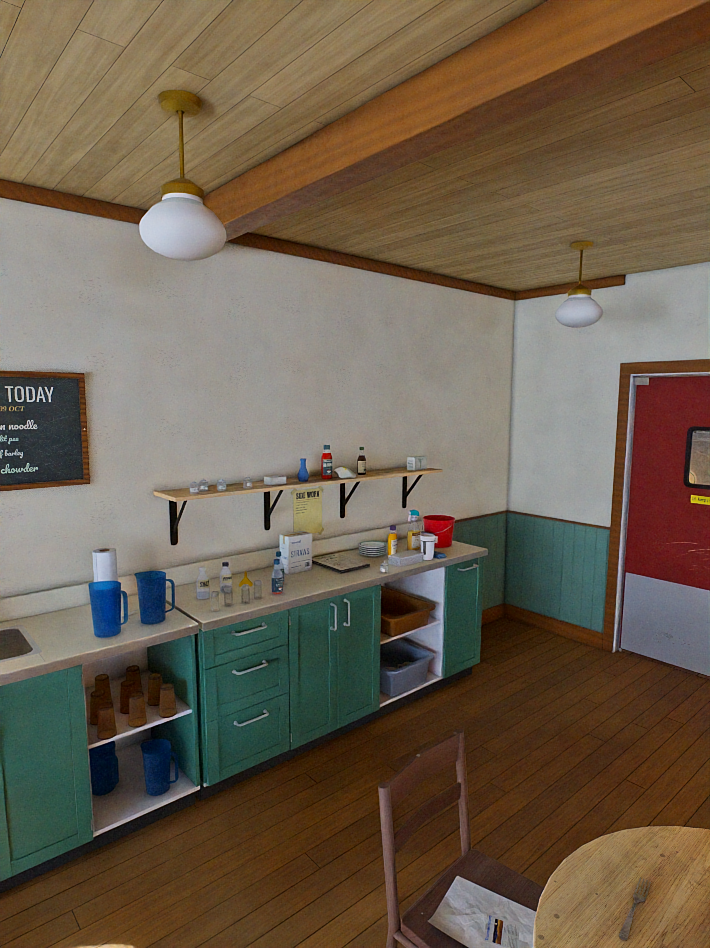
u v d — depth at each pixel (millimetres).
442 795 1754
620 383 4141
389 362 3903
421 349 4091
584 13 1233
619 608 4338
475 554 3743
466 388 4455
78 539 2717
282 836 2484
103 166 2236
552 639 4595
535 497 4756
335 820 2583
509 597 5025
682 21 1119
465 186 2434
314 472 3584
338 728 3234
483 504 4744
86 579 2759
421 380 4122
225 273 3066
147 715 2531
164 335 2887
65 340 2595
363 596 3159
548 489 4660
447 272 4045
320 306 3488
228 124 1896
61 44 1463
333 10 1337
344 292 3596
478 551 3765
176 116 1796
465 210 2739
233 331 3131
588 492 4405
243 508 3281
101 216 2624
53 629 2425
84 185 2433
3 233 2398
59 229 2533
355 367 3714
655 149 2057
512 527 4945
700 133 1929
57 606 2643
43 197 2463
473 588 3814
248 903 2145
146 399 2861
